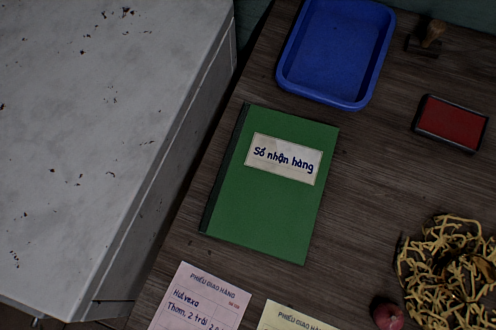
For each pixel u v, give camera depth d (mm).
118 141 598
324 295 526
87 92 626
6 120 610
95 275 538
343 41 658
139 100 621
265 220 548
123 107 617
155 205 675
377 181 579
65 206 564
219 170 586
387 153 594
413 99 625
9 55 649
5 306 1314
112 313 664
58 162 587
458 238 551
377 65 605
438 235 553
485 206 566
